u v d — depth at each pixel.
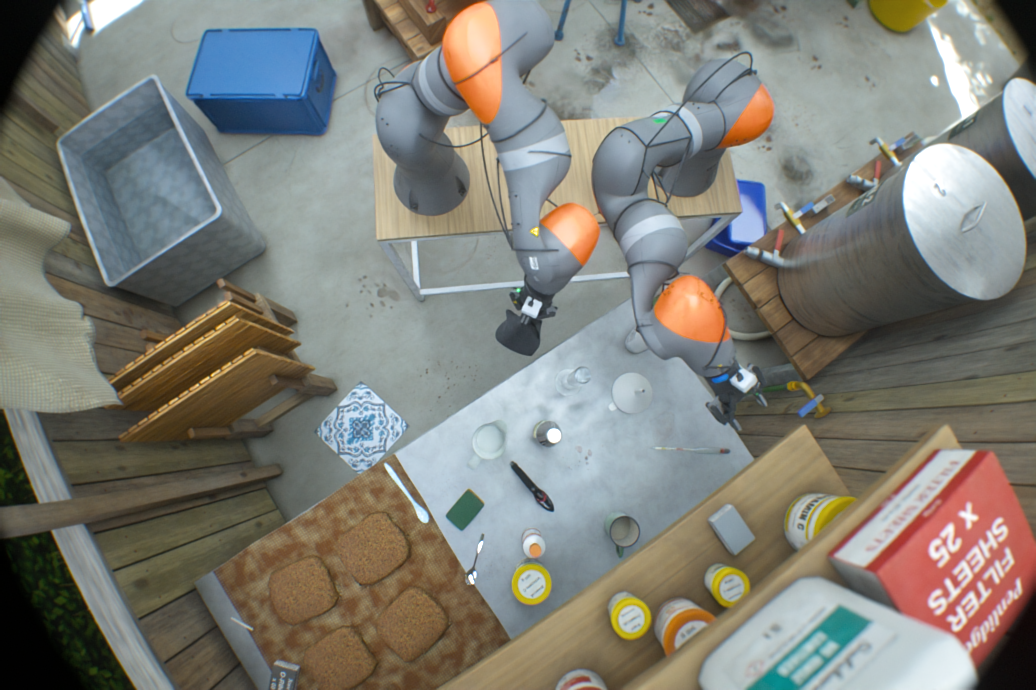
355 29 2.577
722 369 0.971
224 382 1.456
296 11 2.581
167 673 1.026
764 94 1.199
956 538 0.480
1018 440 0.770
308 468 2.166
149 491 1.275
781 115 2.635
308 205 2.382
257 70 2.153
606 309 2.376
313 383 1.943
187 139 1.854
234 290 1.758
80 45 2.486
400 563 1.315
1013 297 1.275
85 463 1.194
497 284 2.229
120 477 1.298
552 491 1.392
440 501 1.370
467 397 2.263
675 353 0.963
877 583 0.479
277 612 1.270
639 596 0.858
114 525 1.172
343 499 1.354
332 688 1.240
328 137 2.452
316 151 2.435
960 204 1.243
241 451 2.078
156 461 1.499
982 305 1.394
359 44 2.560
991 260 1.220
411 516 1.357
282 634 1.277
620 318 1.494
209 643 1.236
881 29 2.817
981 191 1.258
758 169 2.563
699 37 2.695
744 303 2.423
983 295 1.198
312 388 1.970
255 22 2.556
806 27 2.767
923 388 1.213
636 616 0.800
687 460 1.430
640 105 2.587
